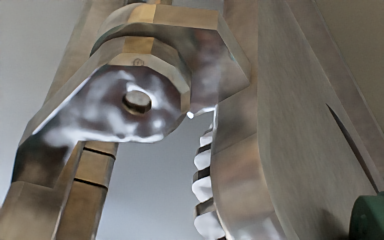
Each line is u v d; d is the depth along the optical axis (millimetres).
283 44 132
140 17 86
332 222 116
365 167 164
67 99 85
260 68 93
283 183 100
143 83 82
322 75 156
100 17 128
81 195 101
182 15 87
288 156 107
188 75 85
